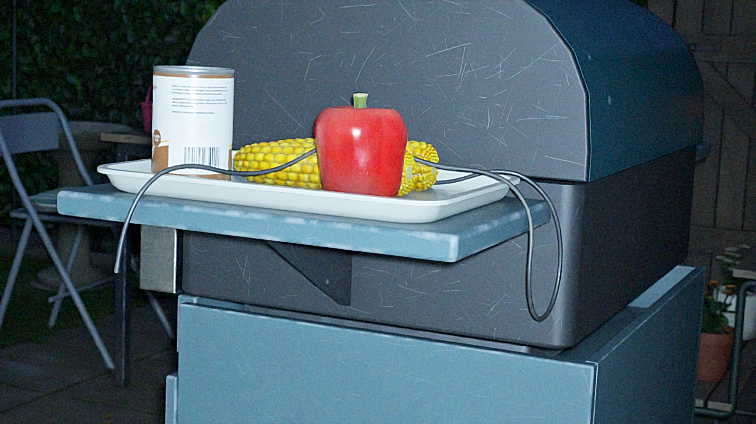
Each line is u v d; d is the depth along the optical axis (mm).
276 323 1364
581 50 1229
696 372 1808
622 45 1405
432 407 1297
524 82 1216
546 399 1244
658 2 4824
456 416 1287
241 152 1202
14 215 3806
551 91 1206
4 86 5997
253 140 1349
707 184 4853
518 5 1210
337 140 1040
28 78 5997
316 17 1301
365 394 1328
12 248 5478
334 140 1042
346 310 1326
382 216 1024
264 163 1181
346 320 1464
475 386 1274
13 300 4623
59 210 1131
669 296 1573
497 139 1234
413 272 1289
